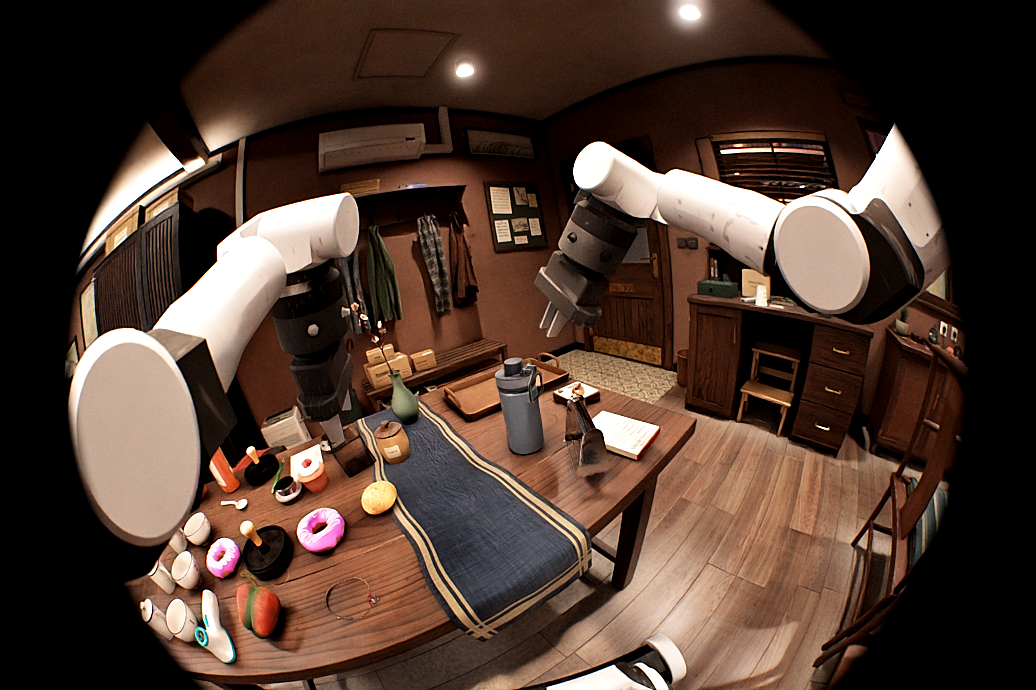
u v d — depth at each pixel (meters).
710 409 1.674
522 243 2.688
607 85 1.583
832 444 0.923
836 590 0.320
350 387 1.915
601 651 0.600
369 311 2.013
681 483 1.259
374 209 1.821
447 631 0.267
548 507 0.438
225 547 0.277
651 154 1.768
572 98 1.874
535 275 2.875
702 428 1.619
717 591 0.666
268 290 0.152
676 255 2.042
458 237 2.177
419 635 0.241
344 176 1.608
